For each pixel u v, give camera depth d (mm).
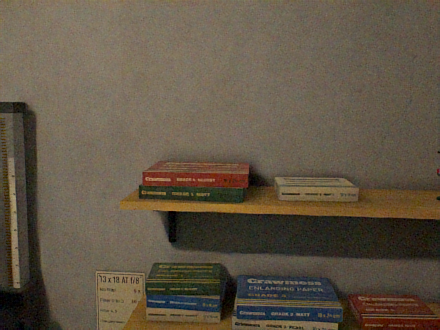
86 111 1269
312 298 1106
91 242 1313
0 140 1186
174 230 1272
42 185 1306
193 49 1223
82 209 1304
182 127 1250
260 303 1075
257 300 1091
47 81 1269
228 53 1216
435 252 1228
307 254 1260
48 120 1282
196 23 1214
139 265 1308
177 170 1074
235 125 1236
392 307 1135
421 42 1169
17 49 1266
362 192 1170
